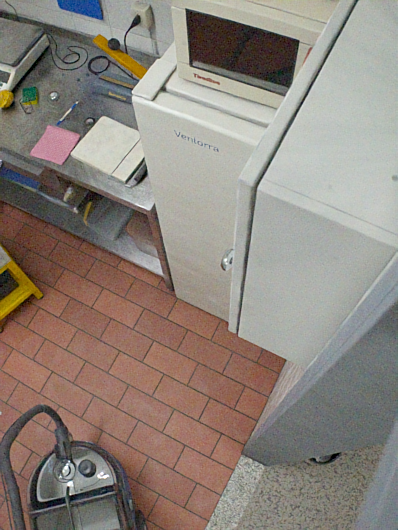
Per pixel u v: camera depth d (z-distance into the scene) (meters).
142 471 2.133
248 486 2.087
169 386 2.289
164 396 2.271
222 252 1.656
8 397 2.293
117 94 1.842
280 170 0.421
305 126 0.440
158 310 2.447
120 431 2.211
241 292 0.656
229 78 1.059
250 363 2.317
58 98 1.901
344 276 0.471
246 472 2.113
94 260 2.576
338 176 0.416
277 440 1.096
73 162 1.764
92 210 2.435
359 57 0.476
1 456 1.369
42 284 2.532
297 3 0.879
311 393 0.560
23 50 1.887
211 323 2.407
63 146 1.790
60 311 2.466
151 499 2.081
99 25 1.918
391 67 0.469
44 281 2.538
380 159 0.422
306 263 0.487
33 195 2.525
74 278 2.538
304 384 0.625
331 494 2.054
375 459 2.105
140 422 2.224
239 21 0.907
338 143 0.431
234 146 1.109
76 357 2.364
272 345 0.783
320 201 0.407
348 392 0.484
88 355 2.366
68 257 2.590
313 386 0.529
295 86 0.463
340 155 0.425
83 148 1.763
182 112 1.110
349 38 0.488
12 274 2.398
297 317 0.625
